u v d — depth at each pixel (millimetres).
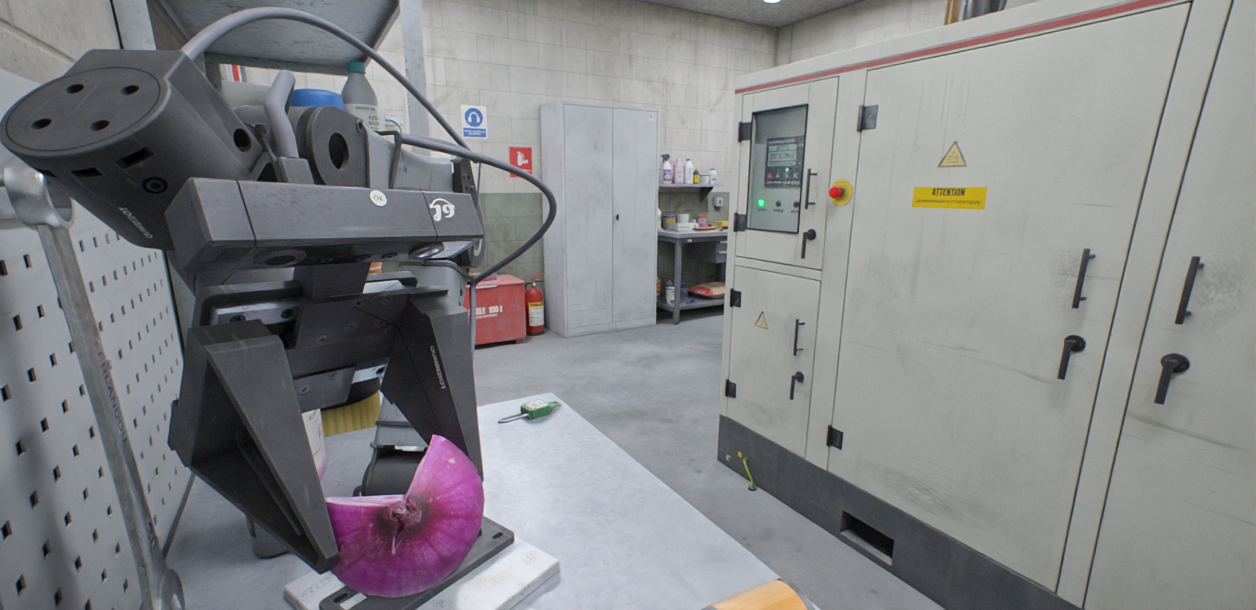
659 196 5233
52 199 362
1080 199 1265
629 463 835
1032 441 1405
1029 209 1352
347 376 291
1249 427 1091
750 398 2303
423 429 295
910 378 1670
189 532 666
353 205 231
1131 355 1221
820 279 1921
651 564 612
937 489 1636
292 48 1538
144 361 621
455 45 4061
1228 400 1109
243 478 232
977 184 1447
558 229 4421
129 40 801
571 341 4469
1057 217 1306
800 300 2010
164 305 734
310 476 216
